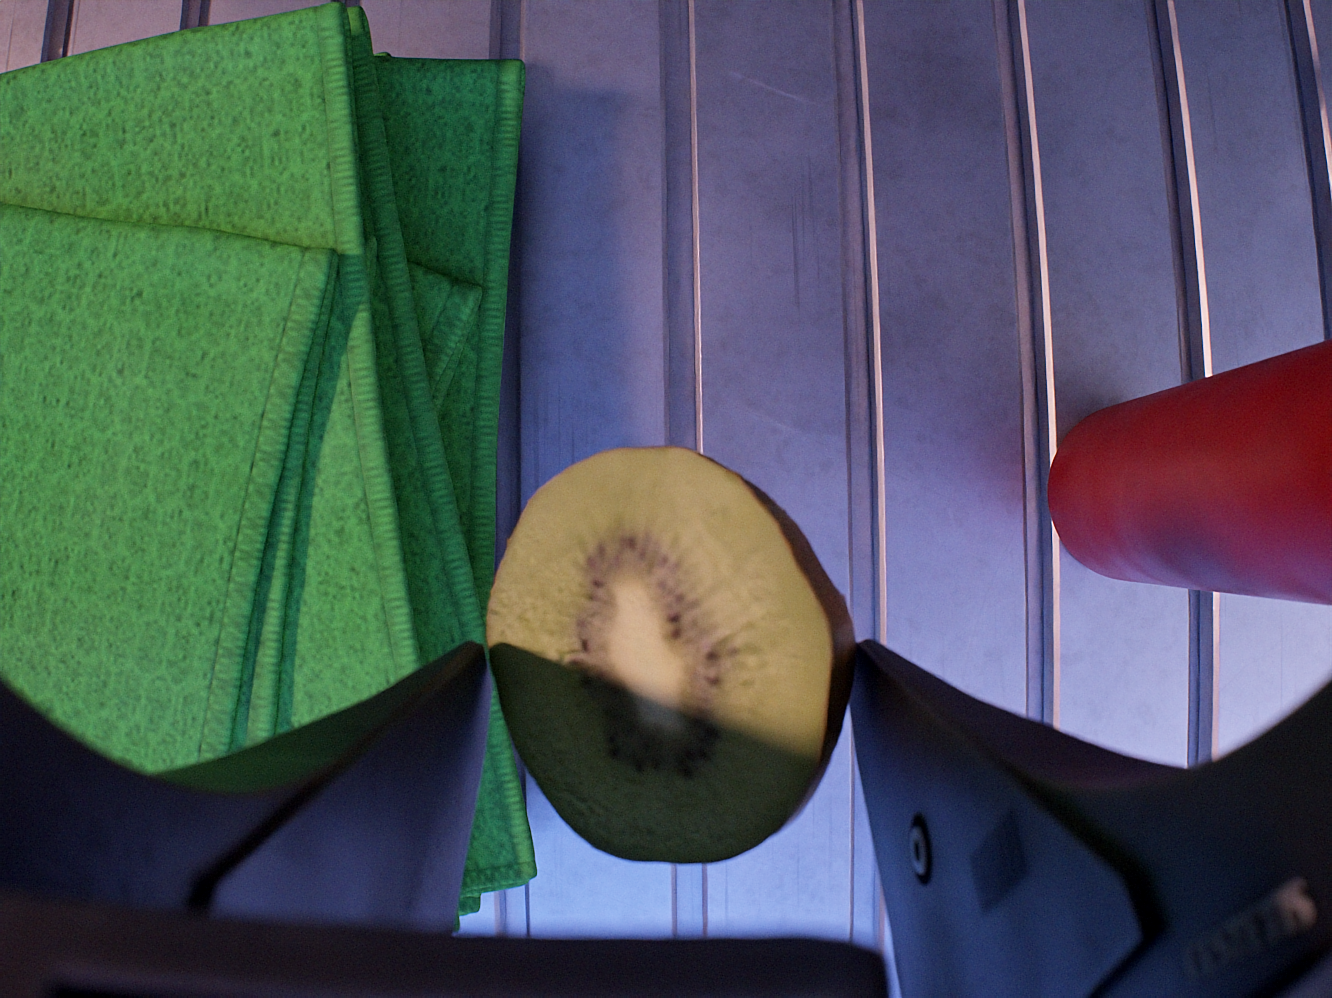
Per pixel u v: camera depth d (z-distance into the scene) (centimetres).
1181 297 32.5
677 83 33.0
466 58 31.9
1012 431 31.2
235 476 25.1
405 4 32.1
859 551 32.2
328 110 26.1
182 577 25.0
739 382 31.3
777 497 31.1
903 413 31.2
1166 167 32.8
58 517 25.1
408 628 25.9
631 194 31.7
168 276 25.1
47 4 32.3
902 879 12.5
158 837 5.9
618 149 31.7
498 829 27.1
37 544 25.1
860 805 31.8
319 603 25.8
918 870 11.5
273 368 25.2
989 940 9.2
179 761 25.0
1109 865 6.8
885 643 30.9
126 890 5.5
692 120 31.9
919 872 11.5
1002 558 31.0
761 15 31.9
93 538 25.1
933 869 11.1
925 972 11.4
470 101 29.5
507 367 32.6
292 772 8.6
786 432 31.2
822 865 30.6
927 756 11.3
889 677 12.9
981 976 9.4
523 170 31.7
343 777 9.0
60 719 24.8
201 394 25.1
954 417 31.2
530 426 31.3
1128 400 31.2
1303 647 30.7
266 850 7.3
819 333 31.4
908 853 12.2
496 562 32.3
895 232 31.5
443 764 12.7
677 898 31.7
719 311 31.4
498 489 32.4
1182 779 5.9
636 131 31.8
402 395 27.5
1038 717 31.9
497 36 32.5
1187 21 31.8
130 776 5.6
